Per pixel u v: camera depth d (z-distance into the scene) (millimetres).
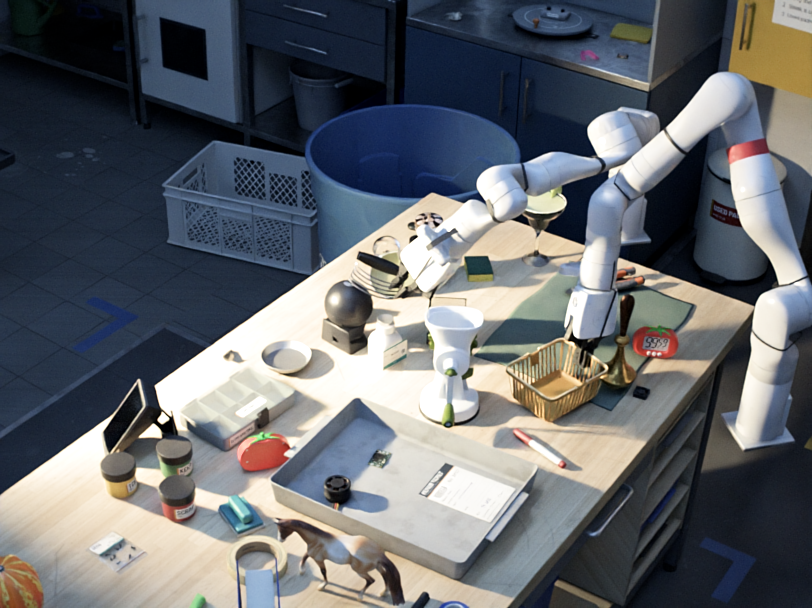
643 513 2844
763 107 4433
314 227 4426
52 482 2298
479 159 3869
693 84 4281
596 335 2505
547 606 2835
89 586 2079
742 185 2277
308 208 4916
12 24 5944
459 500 2282
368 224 3474
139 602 2054
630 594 2994
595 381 2536
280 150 5332
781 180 4305
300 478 2326
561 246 3051
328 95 4967
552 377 2596
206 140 5404
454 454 2384
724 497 3552
